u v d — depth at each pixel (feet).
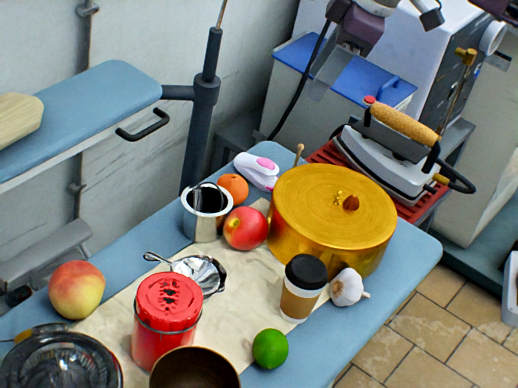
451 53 6.404
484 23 6.741
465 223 9.052
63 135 4.119
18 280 4.983
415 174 5.198
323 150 5.519
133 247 4.443
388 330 8.396
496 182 8.593
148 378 3.822
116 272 4.286
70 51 5.022
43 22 4.701
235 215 4.481
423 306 8.745
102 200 6.217
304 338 4.183
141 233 4.534
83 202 6.016
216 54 4.791
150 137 6.310
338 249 4.318
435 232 9.343
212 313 4.188
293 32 6.961
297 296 4.053
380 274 4.637
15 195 5.318
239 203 4.806
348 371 7.905
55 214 5.802
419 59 6.353
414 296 8.833
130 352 3.876
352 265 4.421
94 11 4.907
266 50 7.142
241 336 4.109
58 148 4.077
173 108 6.365
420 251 4.845
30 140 4.044
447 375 8.095
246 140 6.989
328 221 4.455
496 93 8.151
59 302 3.877
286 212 4.444
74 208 5.888
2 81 4.678
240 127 7.114
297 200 4.539
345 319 4.332
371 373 7.938
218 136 6.991
